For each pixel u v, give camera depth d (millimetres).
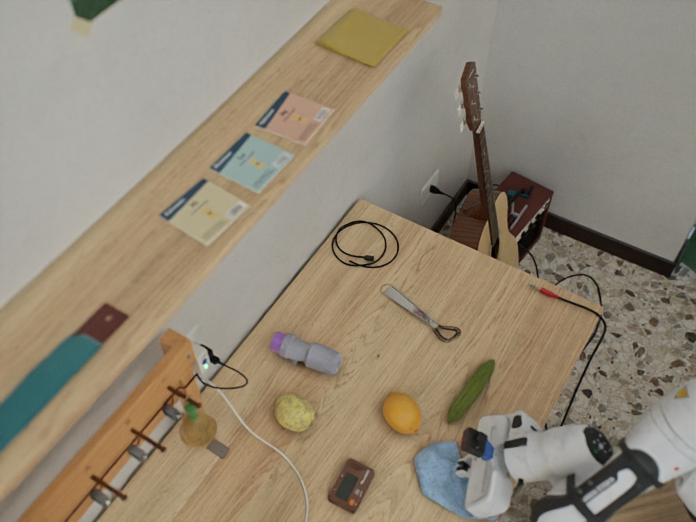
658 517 1802
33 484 1385
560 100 2633
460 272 1980
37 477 1386
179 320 1578
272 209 1731
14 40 956
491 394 1771
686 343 2740
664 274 2907
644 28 2315
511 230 2701
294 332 1875
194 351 1449
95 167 1168
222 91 1371
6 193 1043
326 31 1507
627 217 2827
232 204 1236
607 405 2597
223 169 1283
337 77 1426
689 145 2500
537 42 2529
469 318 1895
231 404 1761
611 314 2813
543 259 2965
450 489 1633
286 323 1891
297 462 1677
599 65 2470
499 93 2747
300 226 1902
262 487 1645
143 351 1509
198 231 1203
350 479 1634
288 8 1447
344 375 1803
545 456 1437
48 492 1221
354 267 1993
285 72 1435
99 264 1169
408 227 2072
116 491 1269
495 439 1579
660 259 2868
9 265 1103
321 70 1438
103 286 1145
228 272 1675
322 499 1628
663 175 2625
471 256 2011
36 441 1000
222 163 1291
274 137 1332
